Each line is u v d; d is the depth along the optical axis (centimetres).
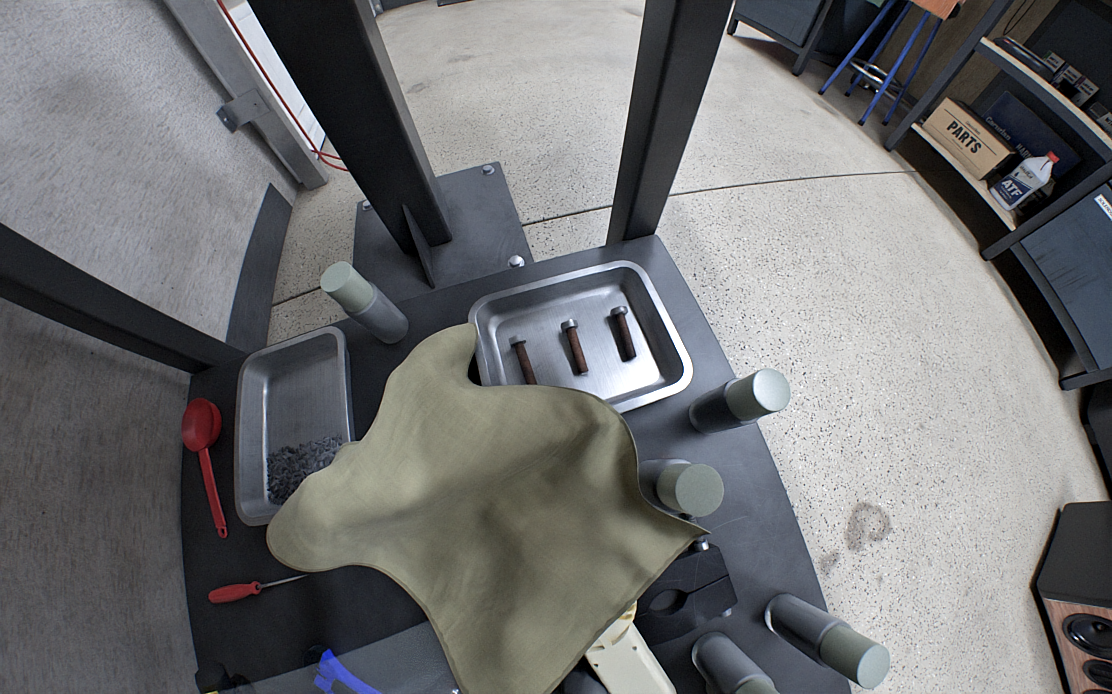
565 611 19.1
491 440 20.8
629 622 18.8
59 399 14.7
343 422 26.0
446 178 68.9
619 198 35.8
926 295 57.1
